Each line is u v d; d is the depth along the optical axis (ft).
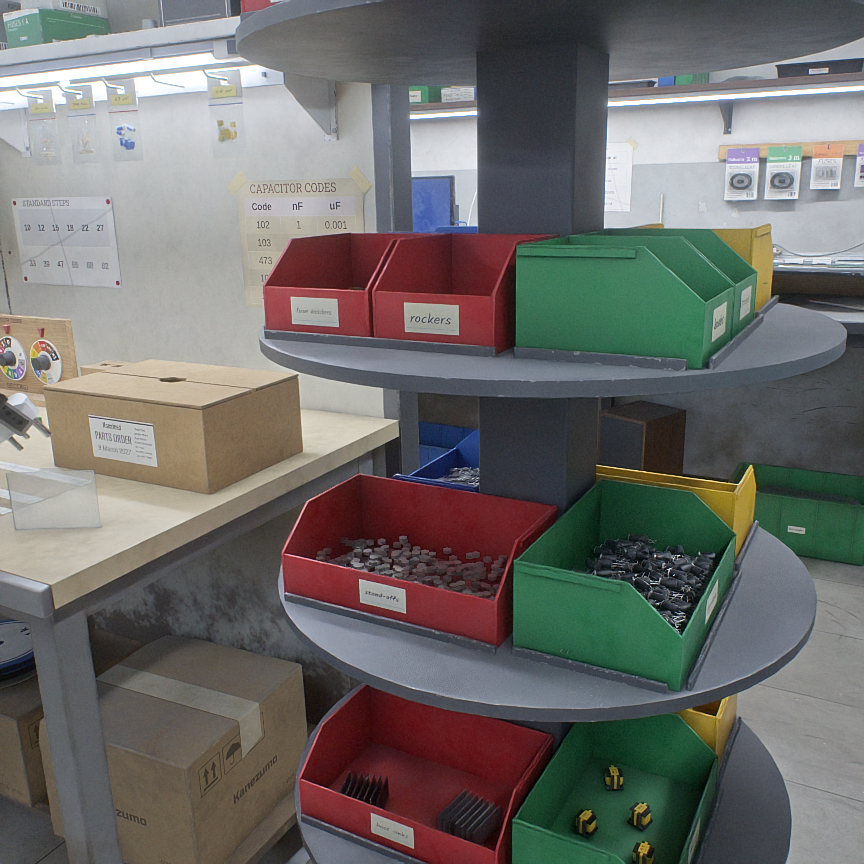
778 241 9.203
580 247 2.066
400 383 2.062
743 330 2.347
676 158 9.485
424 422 11.714
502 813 3.014
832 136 8.717
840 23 2.199
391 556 2.879
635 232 2.724
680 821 2.957
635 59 2.774
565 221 2.541
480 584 2.705
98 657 4.861
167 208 4.772
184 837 3.844
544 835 2.554
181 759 3.768
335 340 2.418
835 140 8.714
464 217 10.874
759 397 9.704
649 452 9.475
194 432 3.317
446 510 2.971
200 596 5.456
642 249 1.997
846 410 9.304
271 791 4.348
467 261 2.695
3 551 2.878
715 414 9.989
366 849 2.877
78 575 2.714
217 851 3.978
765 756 3.294
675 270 2.323
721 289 2.278
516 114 2.531
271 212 4.435
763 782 3.153
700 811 2.825
